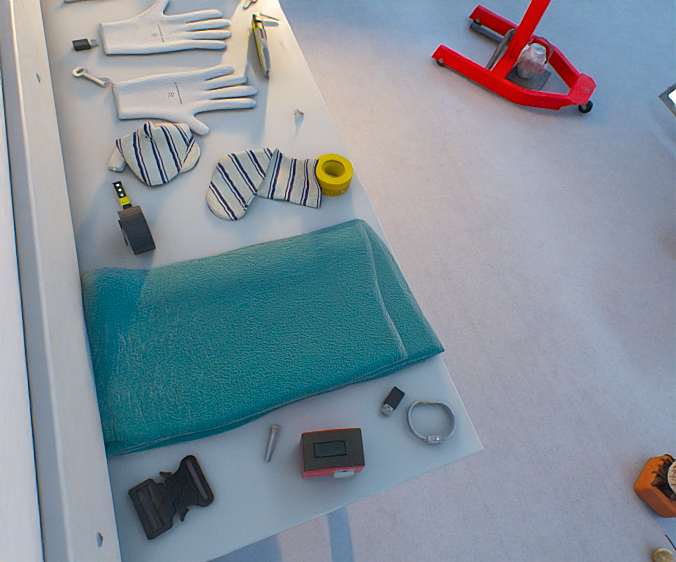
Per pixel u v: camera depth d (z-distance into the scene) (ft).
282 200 2.468
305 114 2.779
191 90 2.706
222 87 2.774
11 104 1.788
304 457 1.705
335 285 2.209
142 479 1.776
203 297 2.075
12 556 1.029
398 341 2.121
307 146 2.667
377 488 1.892
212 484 1.806
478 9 7.780
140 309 1.998
